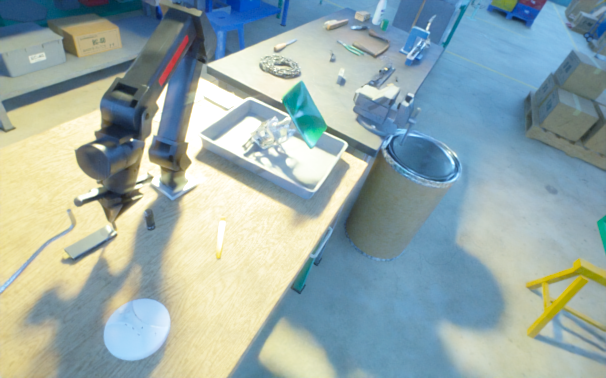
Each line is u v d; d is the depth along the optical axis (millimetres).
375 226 1784
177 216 795
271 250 790
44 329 568
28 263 439
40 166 804
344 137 1237
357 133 1250
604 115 3405
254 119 1152
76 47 2331
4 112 1908
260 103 1146
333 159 1097
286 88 1366
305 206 919
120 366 556
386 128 1283
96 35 2407
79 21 2430
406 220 1688
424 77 1821
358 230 1896
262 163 1000
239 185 916
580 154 3509
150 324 585
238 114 1119
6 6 2633
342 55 1765
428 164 1582
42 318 579
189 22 630
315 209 919
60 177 795
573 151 3523
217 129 1034
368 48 1937
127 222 752
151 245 726
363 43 1978
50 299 603
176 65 631
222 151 956
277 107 1303
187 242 752
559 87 3777
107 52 2525
